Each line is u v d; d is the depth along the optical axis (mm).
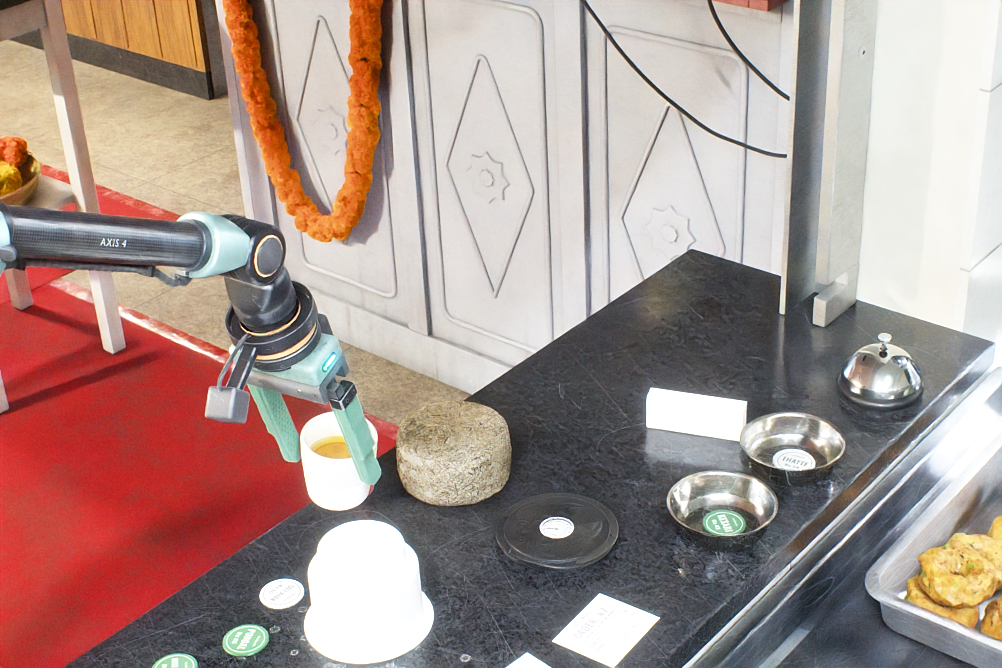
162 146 4915
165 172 4736
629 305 1755
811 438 1494
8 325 3937
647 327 1710
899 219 1669
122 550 3106
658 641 1268
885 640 1478
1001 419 1781
